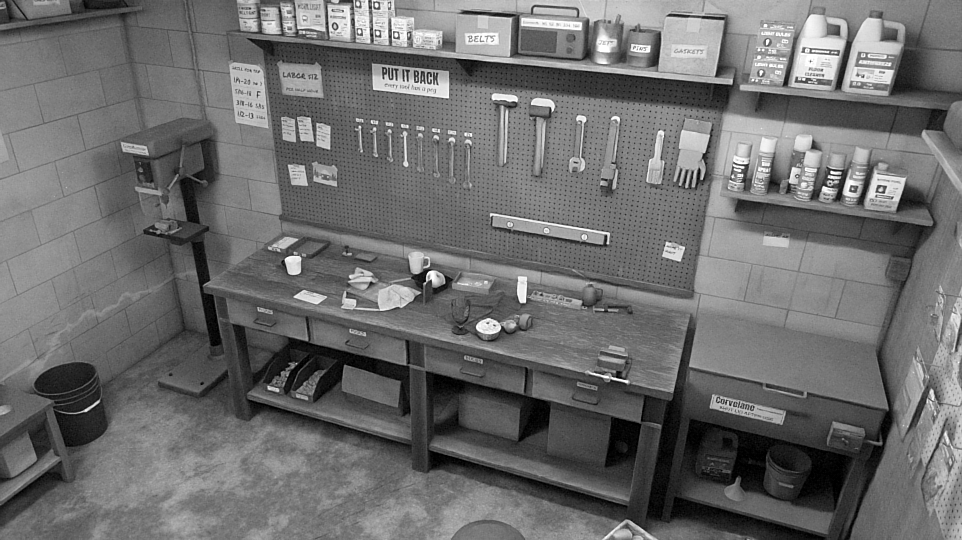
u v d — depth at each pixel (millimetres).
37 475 3389
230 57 3808
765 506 3292
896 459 2702
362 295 3557
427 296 3510
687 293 3431
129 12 3915
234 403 4013
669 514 3417
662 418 3032
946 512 2070
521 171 3475
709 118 3054
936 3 2611
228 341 3804
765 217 3168
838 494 3496
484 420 3692
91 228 4008
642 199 3318
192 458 3763
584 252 3544
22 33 3422
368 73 3540
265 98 3840
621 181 3316
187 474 3656
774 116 2974
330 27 3262
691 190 3217
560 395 3145
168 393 4256
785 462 3434
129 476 3633
